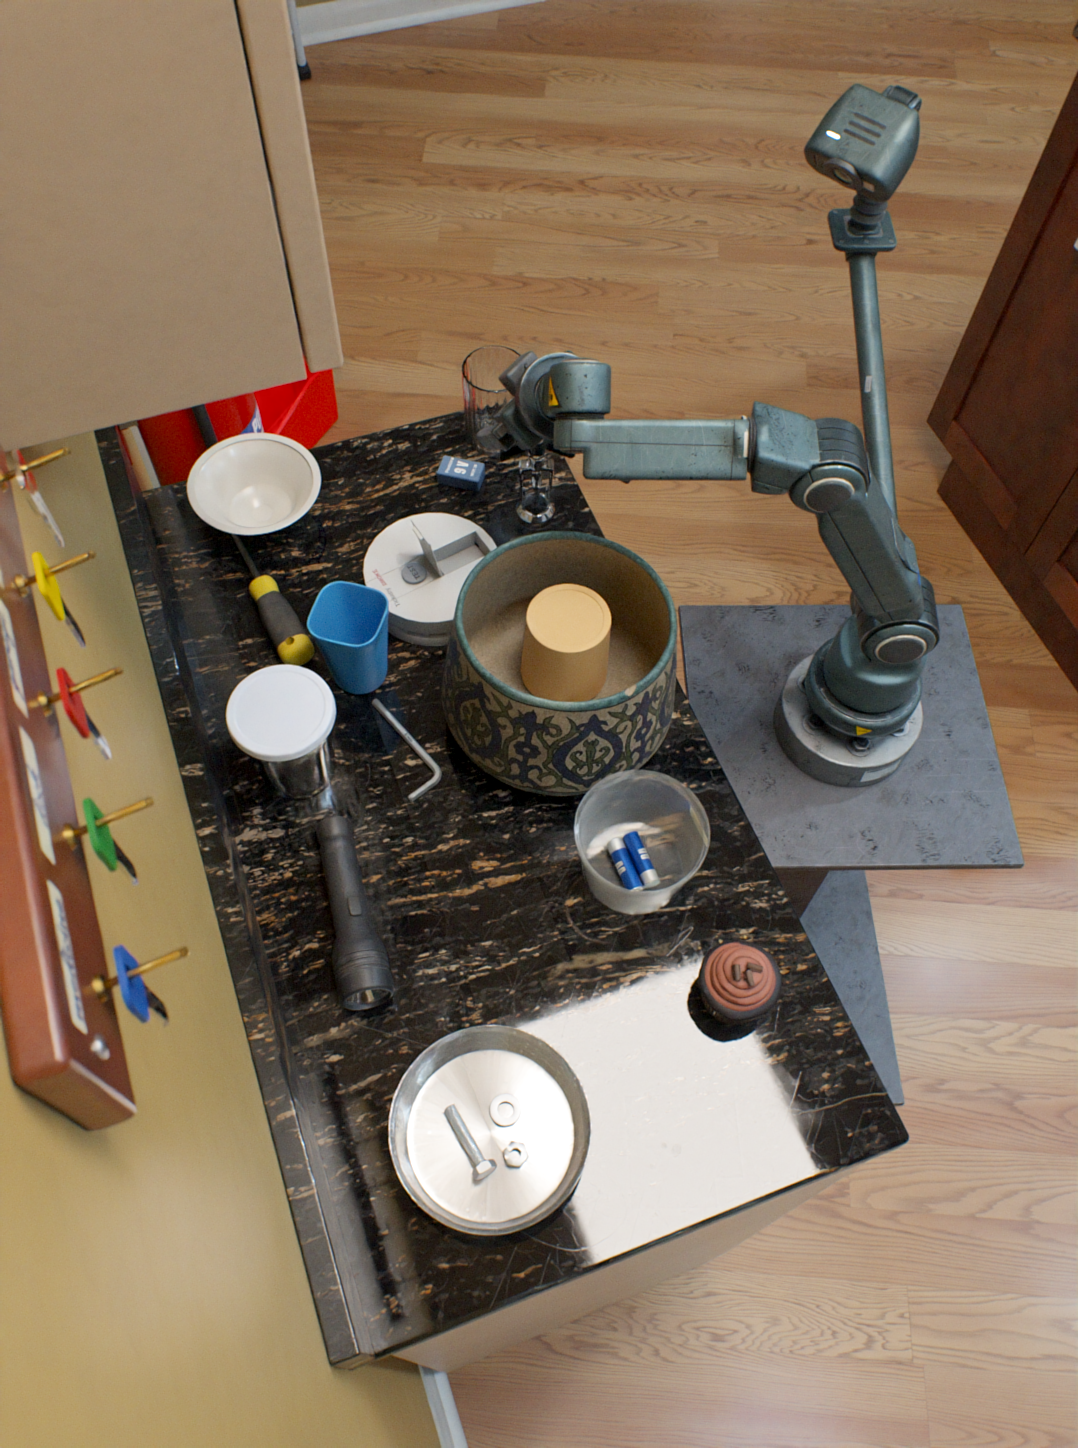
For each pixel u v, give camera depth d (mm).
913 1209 1738
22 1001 319
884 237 1177
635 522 2377
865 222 1162
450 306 2681
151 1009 389
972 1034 1870
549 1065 907
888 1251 1709
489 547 1134
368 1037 936
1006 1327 1663
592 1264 857
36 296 529
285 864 1009
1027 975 1920
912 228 2849
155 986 556
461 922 986
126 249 525
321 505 1207
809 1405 1610
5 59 443
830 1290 1682
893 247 1174
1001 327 2084
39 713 409
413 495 1216
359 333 2632
